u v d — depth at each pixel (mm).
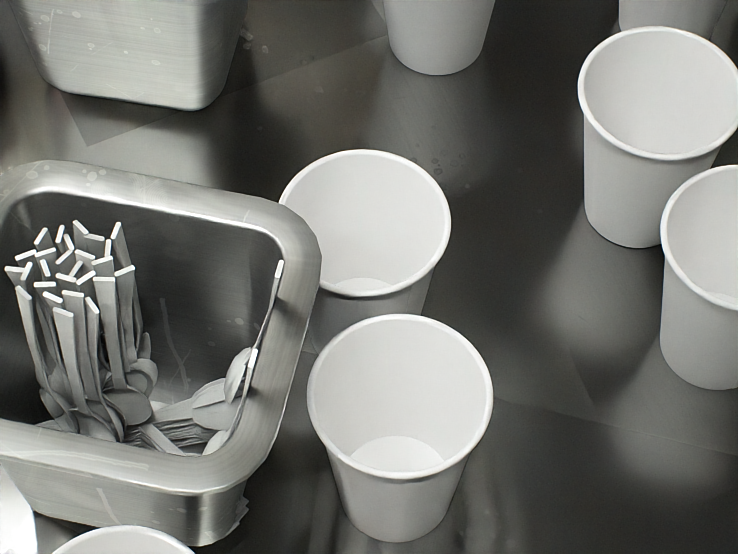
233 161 1075
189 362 978
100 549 836
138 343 897
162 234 889
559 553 942
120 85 1068
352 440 956
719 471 968
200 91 1063
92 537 826
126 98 1080
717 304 896
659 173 962
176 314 943
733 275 1005
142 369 902
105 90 1077
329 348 879
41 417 961
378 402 943
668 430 981
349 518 949
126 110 1095
